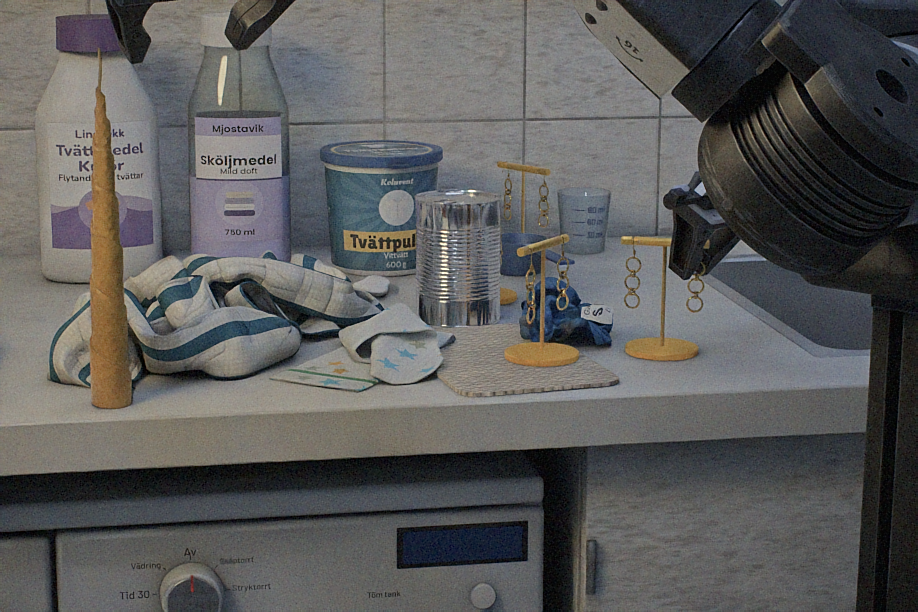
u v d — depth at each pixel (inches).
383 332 58.70
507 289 68.25
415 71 76.48
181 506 55.05
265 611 56.17
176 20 74.29
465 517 56.68
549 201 78.74
